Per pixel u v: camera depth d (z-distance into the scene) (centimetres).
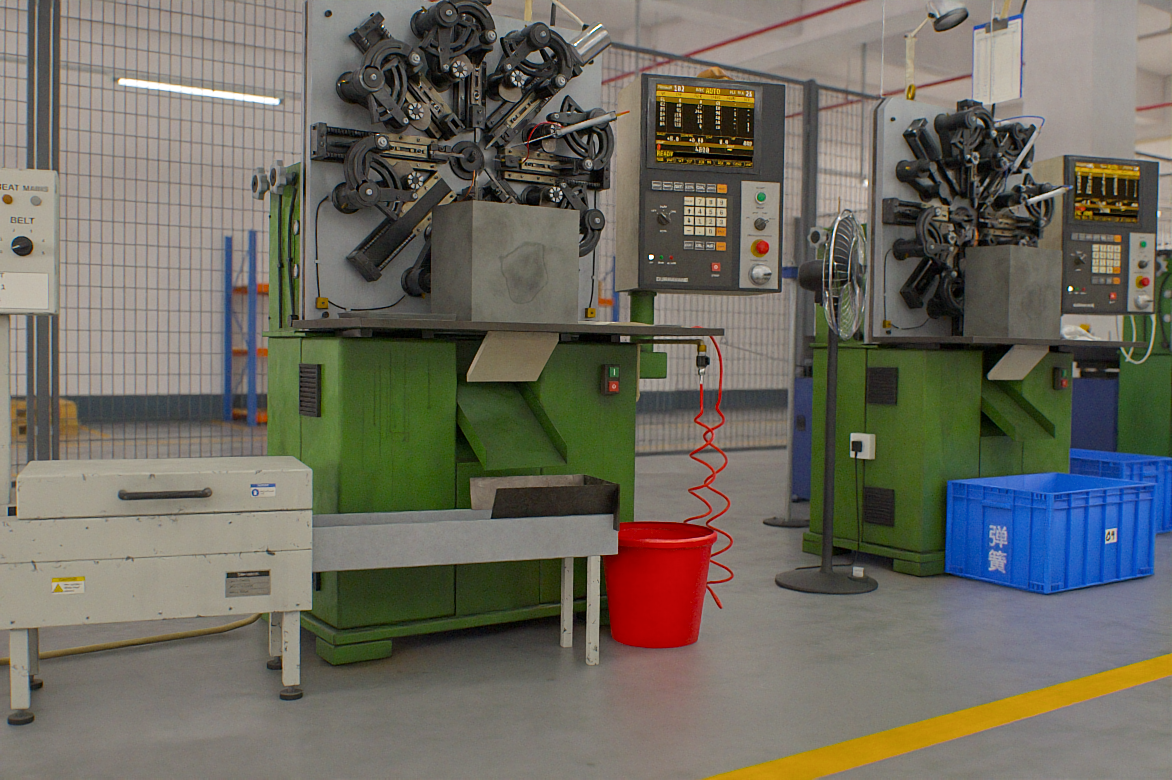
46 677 247.9
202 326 1092.0
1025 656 278.3
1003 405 404.1
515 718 226.9
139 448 799.0
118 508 220.9
